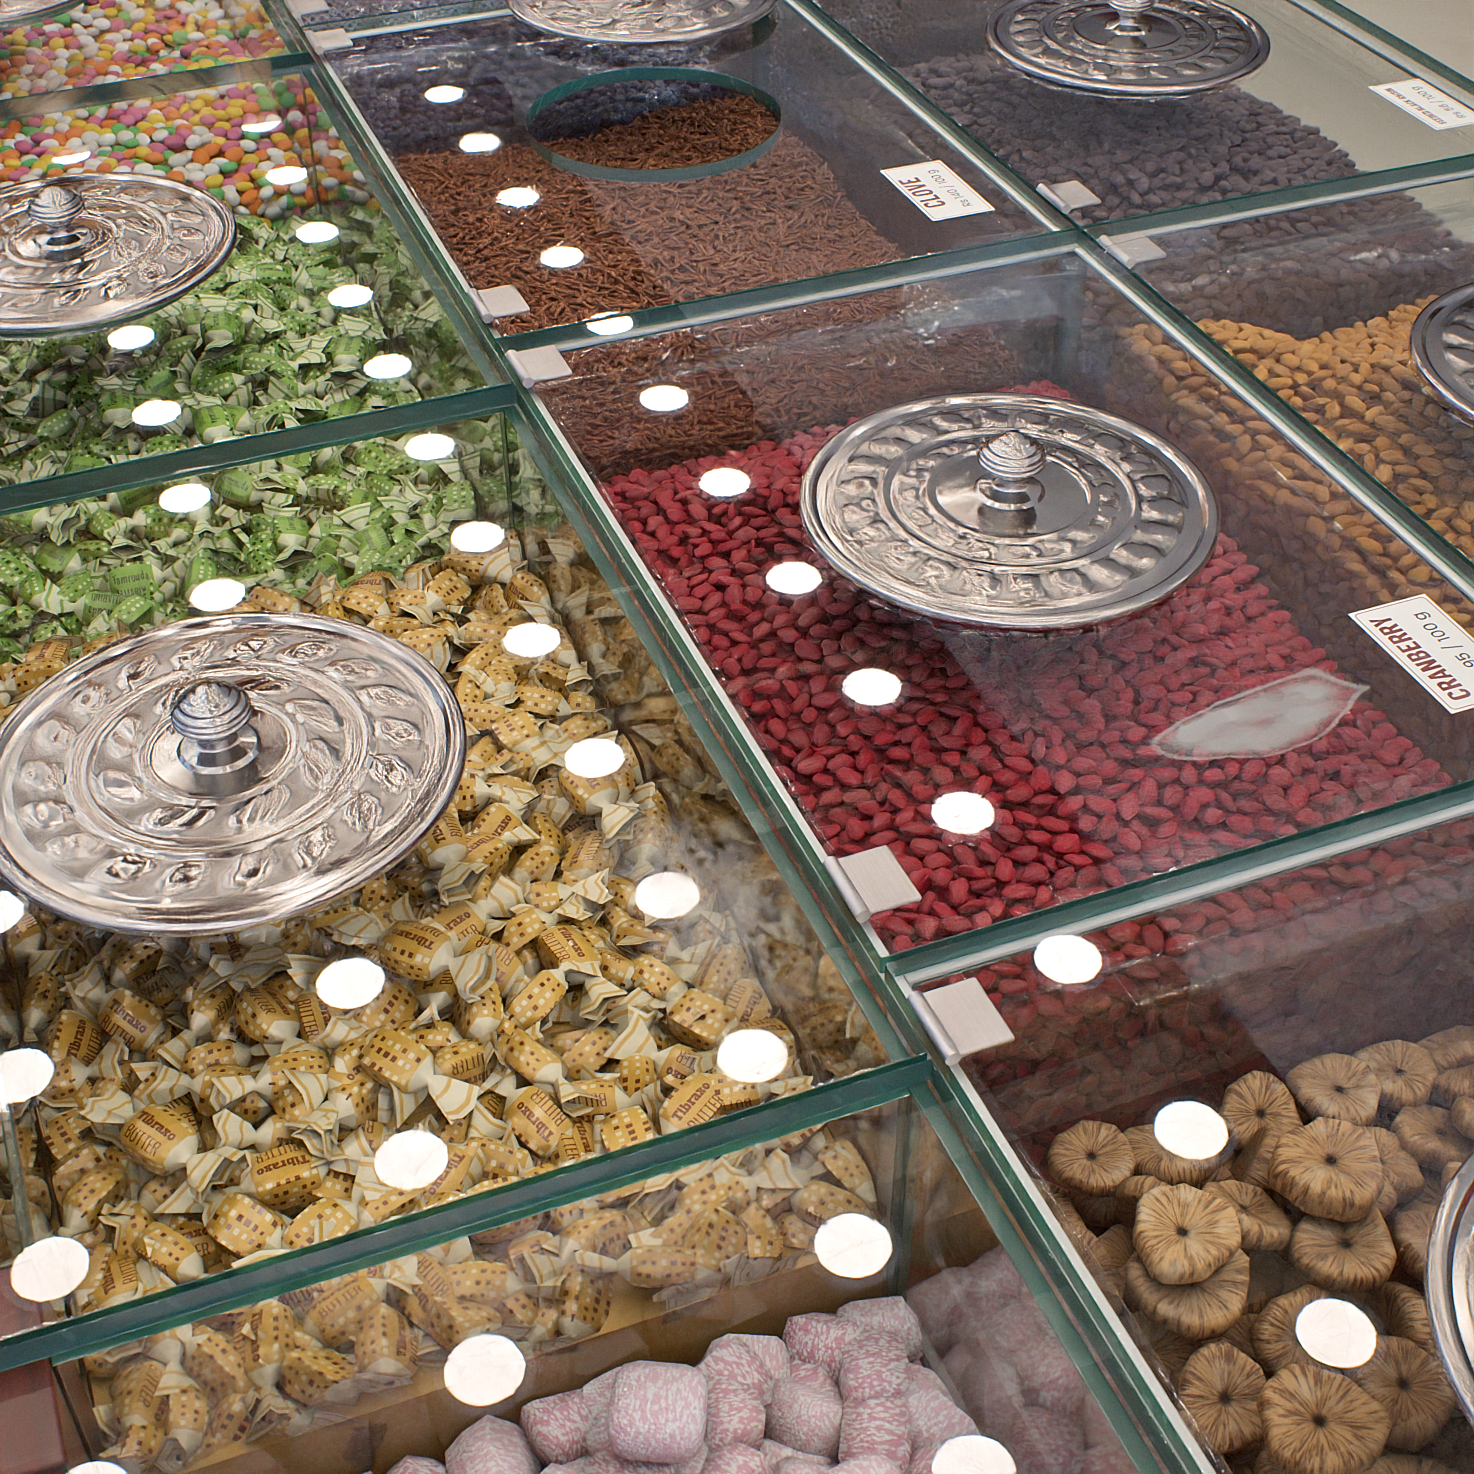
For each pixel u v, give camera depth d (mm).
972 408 850
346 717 693
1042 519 781
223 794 660
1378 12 3736
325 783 666
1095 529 777
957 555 766
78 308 921
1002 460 775
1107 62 1134
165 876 634
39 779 669
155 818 652
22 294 929
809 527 782
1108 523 781
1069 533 775
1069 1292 526
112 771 669
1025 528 776
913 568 762
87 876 635
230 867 637
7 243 964
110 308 923
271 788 662
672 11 1180
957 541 771
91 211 991
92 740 684
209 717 657
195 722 657
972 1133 566
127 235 972
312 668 715
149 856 642
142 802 658
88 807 659
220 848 643
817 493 802
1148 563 763
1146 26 1164
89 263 948
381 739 685
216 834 648
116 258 953
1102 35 1160
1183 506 792
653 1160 563
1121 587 752
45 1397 510
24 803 662
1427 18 3714
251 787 663
